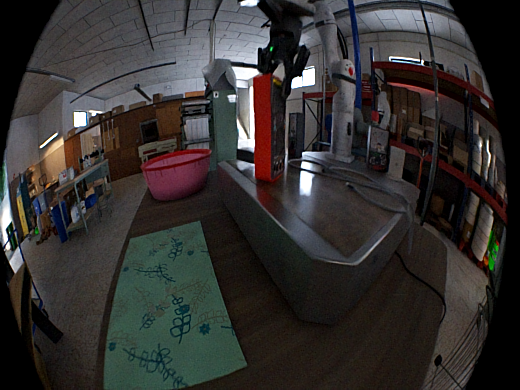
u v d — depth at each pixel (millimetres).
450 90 1031
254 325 219
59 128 2595
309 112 6415
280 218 221
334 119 556
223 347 185
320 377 145
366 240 169
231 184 388
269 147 306
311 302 176
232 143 1797
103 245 1722
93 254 1521
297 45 262
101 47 2171
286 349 185
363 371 133
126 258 310
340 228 194
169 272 293
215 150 1736
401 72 2182
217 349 182
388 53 2571
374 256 168
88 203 2232
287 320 223
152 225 446
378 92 3034
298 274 184
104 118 4008
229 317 229
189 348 178
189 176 584
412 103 2075
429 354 89
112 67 3744
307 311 182
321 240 178
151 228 432
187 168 565
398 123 2401
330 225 201
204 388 139
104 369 104
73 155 3462
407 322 160
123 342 154
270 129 295
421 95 2078
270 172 325
